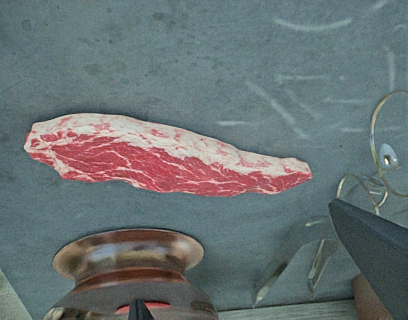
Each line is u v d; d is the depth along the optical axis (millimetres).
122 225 234
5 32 115
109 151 153
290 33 131
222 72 141
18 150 161
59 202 201
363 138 193
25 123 149
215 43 130
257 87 151
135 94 144
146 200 213
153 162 163
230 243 285
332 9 125
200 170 174
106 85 138
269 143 184
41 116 147
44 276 286
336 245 266
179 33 124
